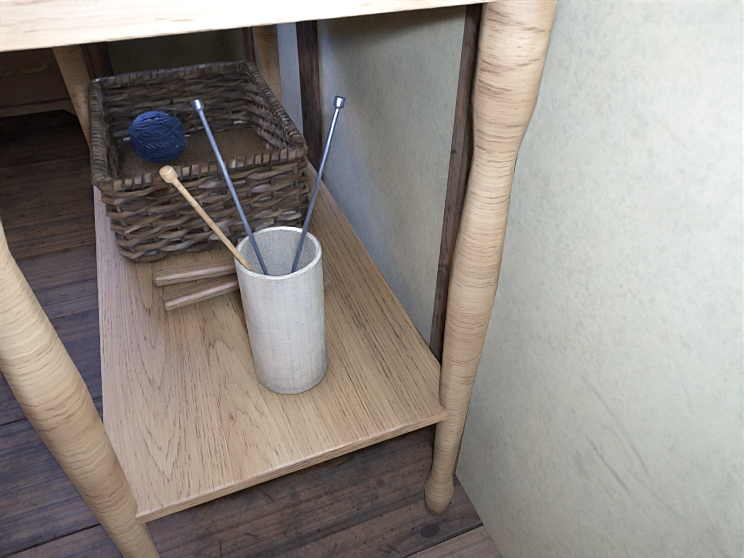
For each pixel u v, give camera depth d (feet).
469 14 1.518
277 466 1.731
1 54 4.343
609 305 1.304
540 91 1.357
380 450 2.597
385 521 2.340
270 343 1.778
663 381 1.200
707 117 0.962
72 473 1.376
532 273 1.570
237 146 3.276
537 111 1.385
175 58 6.249
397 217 2.446
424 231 2.207
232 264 2.258
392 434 1.855
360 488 2.452
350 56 2.530
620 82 1.122
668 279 1.123
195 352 2.084
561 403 1.584
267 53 3.370
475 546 2.266
